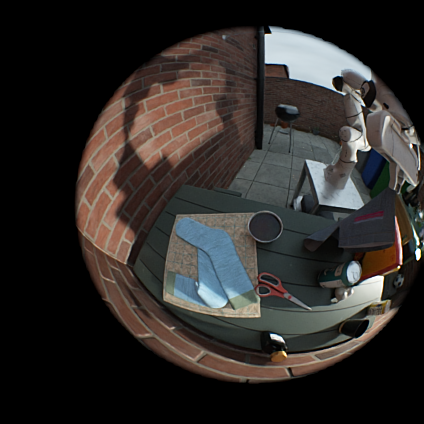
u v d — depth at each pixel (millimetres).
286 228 396
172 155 502
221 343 149
